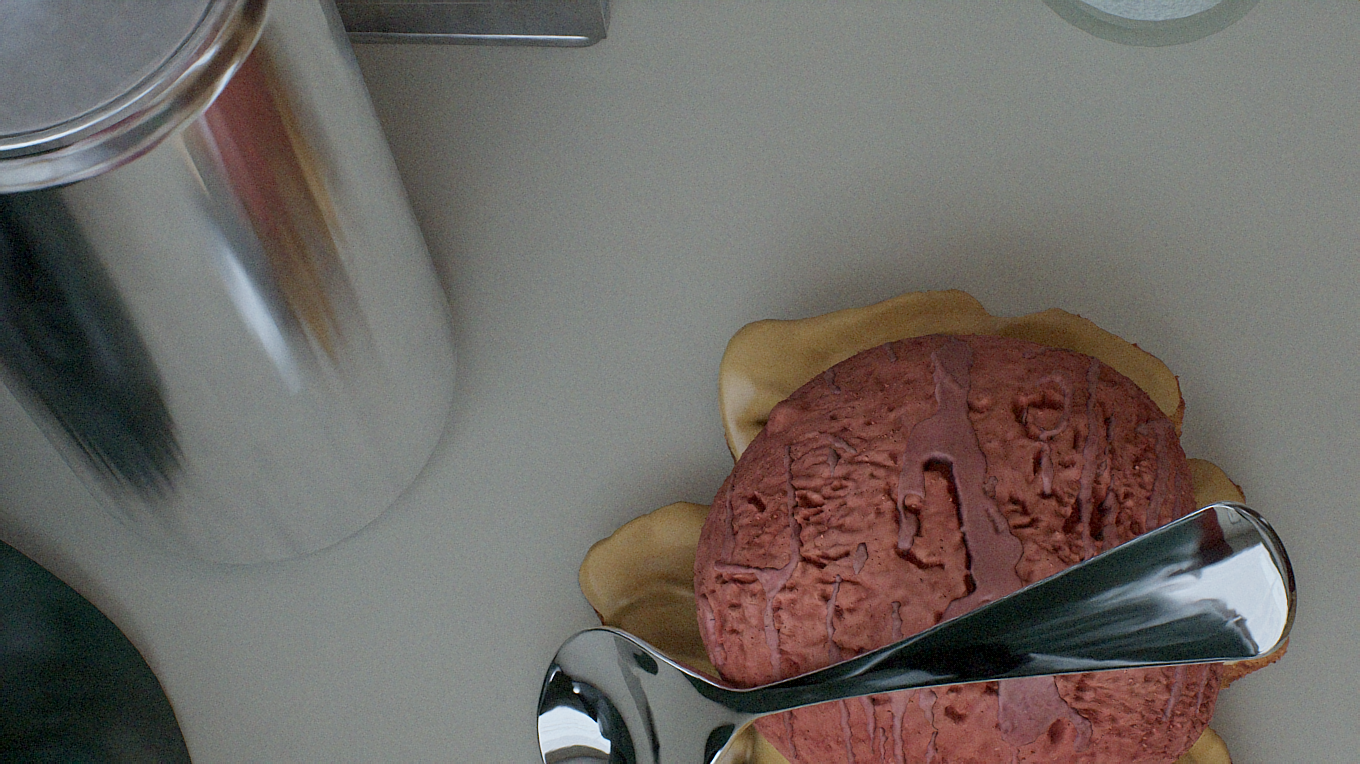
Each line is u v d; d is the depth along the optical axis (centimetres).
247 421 43.2
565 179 51.2
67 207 35.9
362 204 41.5
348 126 40.1
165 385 41.3
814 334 48.7
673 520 48.4
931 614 44.0
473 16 51.0
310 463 45.5
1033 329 48.3
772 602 44.7
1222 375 49.5
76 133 34.8
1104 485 44.6
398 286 44.3
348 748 48.6
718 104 51.4
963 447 44.6
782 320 48.7
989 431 44.8
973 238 50.4
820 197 50.8
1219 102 50.9
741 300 50.4
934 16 51.6
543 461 49.8
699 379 50.0
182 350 40.4
